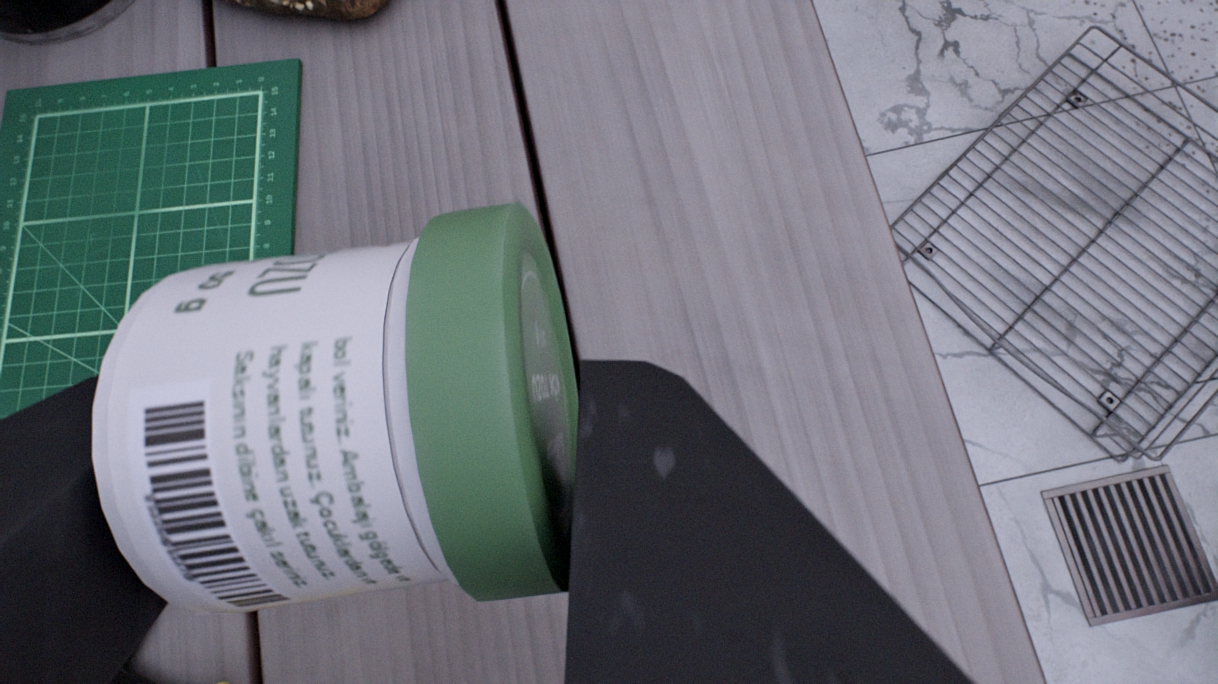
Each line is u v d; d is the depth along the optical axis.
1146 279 1.083
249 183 0.262
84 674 0.073
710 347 0.237
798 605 0.057
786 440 0.228
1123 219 1.109
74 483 0.071
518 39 0.273
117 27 0.289
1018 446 1.036
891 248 0.241
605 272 0.247
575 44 0.270
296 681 0.220
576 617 0.055
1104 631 0.968
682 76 0.264
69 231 0.262
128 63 0.284
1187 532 0.989
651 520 0.066
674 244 0.247
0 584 0.062
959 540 0.216
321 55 0.278
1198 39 1.176
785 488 0.071
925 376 0.229
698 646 0.053
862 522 0.220
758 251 0.244
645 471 0.073
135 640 0.081
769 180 0.251
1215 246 1.088
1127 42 1.184
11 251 0.262
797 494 0.223
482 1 0.279
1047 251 1.106
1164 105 1.151
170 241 0.258
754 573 0.060
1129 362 1.054
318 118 0.271
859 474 0.223
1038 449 1.033
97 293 0.255
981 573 0.214
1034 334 1.075
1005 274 1.101
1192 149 1.129
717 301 0.241
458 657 0.219
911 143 1.168
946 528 0.217
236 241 0.256
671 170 0.254
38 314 0.255
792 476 0.225
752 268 0.243
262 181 0.262
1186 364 1.038
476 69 0.271
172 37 0.285
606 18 0.272
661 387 0.090
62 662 0.070
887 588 0.214
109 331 0.251
